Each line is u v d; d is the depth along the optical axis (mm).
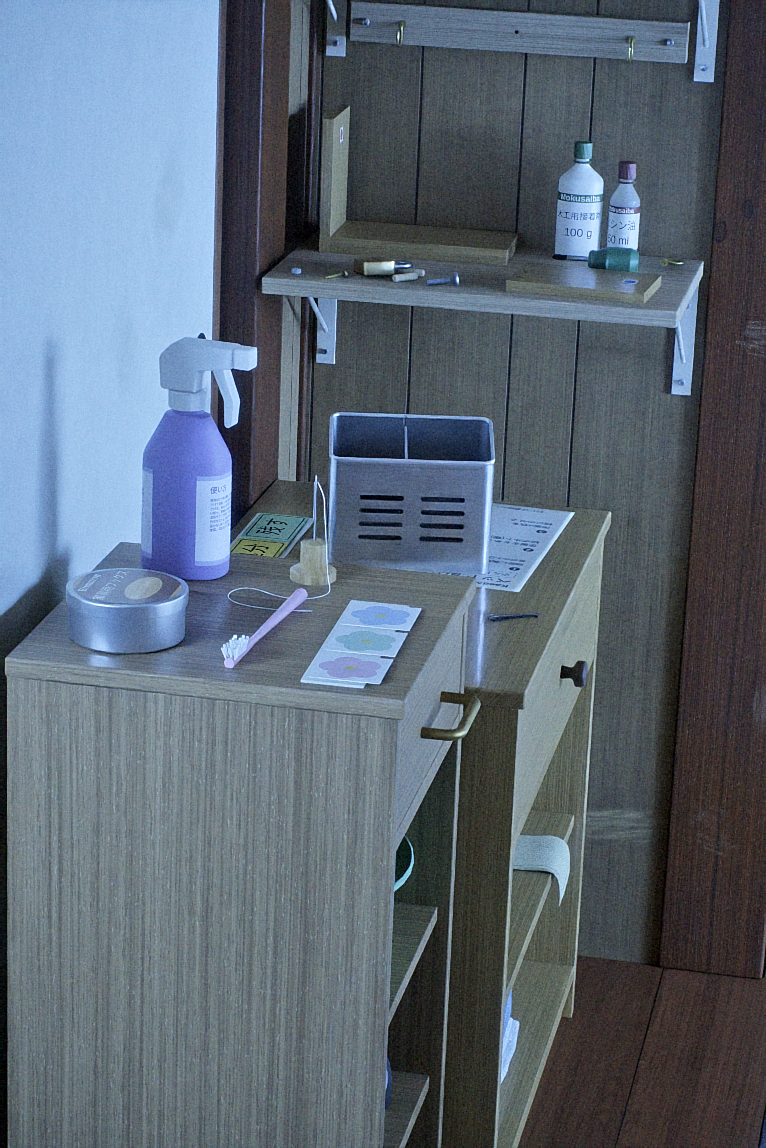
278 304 3314
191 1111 2534
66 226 2644
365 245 3311
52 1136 2570
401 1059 2826
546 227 3386
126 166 2812
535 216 3385
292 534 3172
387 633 2519
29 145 2517
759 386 3383
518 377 3446
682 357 3375
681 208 3348
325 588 2637
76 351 2712
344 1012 2475
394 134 3390
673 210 3350
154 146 2901
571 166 3359
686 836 3568
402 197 3410
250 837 2444
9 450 2547
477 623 2930
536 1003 3371
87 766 2455
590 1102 3294
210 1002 2498
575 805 3406
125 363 2877
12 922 2514
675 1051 3419
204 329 3166
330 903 2447
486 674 2791
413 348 3462
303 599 2594
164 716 2427
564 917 3451
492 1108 2889
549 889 3445
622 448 3447
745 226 3331
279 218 3277
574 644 3149
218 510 2625
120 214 2809
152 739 2436
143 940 2494
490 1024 2862
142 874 2475
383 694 2387
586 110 3337
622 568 3491
